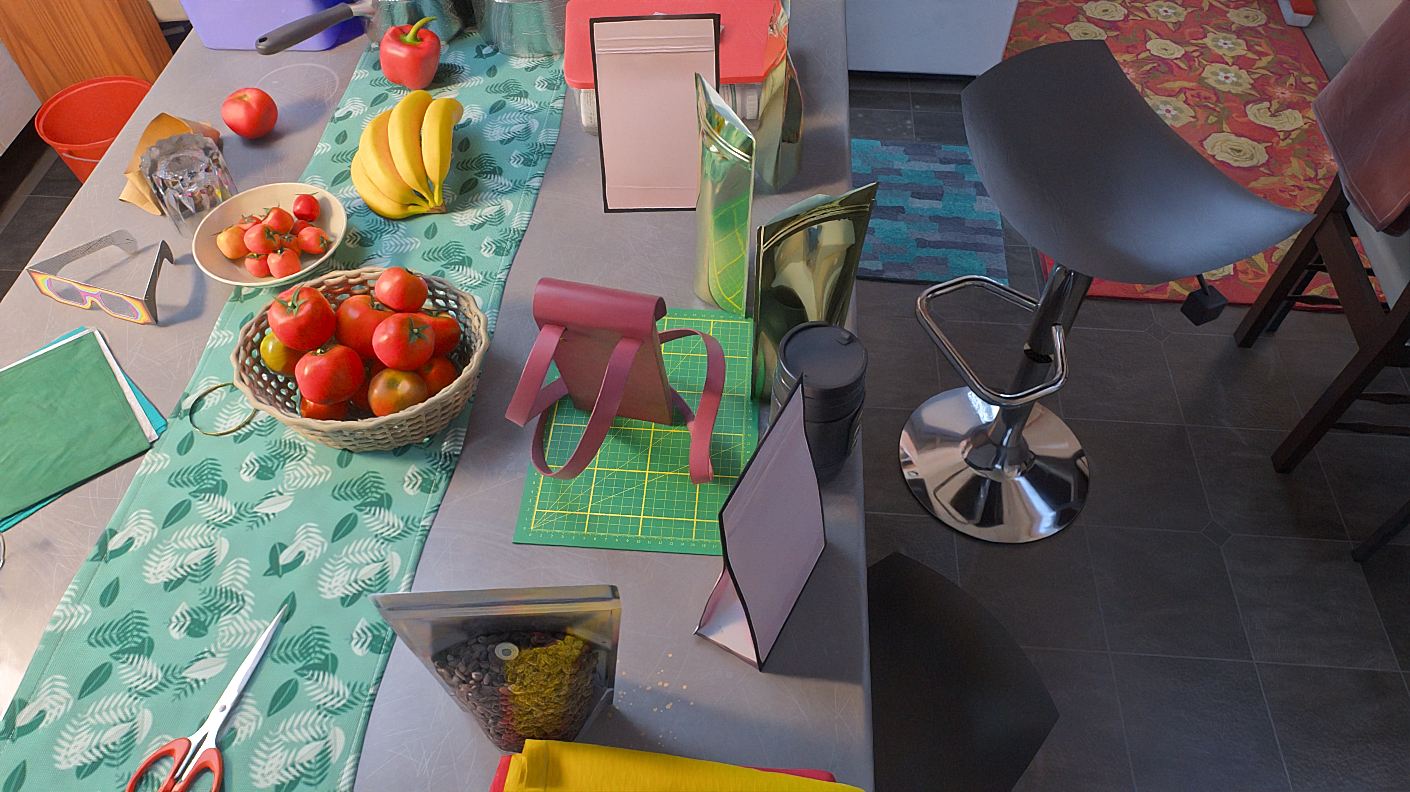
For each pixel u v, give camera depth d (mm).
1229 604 1847
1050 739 1688
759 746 781
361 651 827
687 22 1033
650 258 1121
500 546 890
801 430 768
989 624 1142
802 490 793
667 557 884
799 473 782
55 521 903
